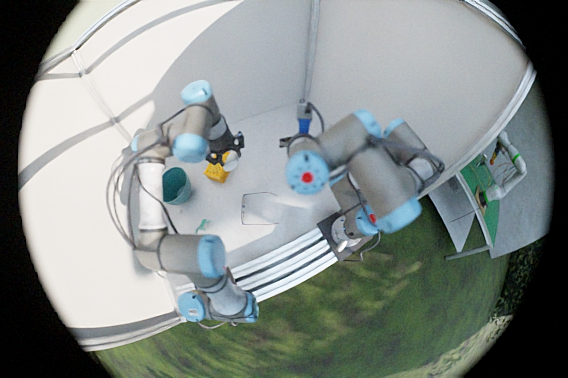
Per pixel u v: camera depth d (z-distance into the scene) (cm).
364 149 17.9
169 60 42.5
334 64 64.7
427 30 18.7
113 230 29.5
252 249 55.9
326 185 71.0
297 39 63.4
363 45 44.2
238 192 68.5
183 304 24.2
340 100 75.1
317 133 88.2
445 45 16.7
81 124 19.2
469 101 18.9
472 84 15.4
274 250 52.6
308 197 67.9
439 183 37.4
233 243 56.7
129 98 41.7
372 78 50.4
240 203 65.8
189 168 74.7
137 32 22.5
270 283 48.7
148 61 36.3
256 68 69.5
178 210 62.3
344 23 43.8
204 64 54.1
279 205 65.8
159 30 28.8
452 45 14.6
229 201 66.1
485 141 16.9
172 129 20.9
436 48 20.2
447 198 125.9
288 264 50.0
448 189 132.5
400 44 30.7
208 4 31.0
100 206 26.5
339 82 68.8
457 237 98.2
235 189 69.2
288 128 89.8
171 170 61.3
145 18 20.1
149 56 34.9
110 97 33.2
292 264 50.4
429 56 24.2
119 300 15.7
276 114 96.6
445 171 34.1
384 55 39.2
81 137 19.8
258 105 91.0
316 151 21.4
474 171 83.6
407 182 15.6
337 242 52.2
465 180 77.7
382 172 16.3
